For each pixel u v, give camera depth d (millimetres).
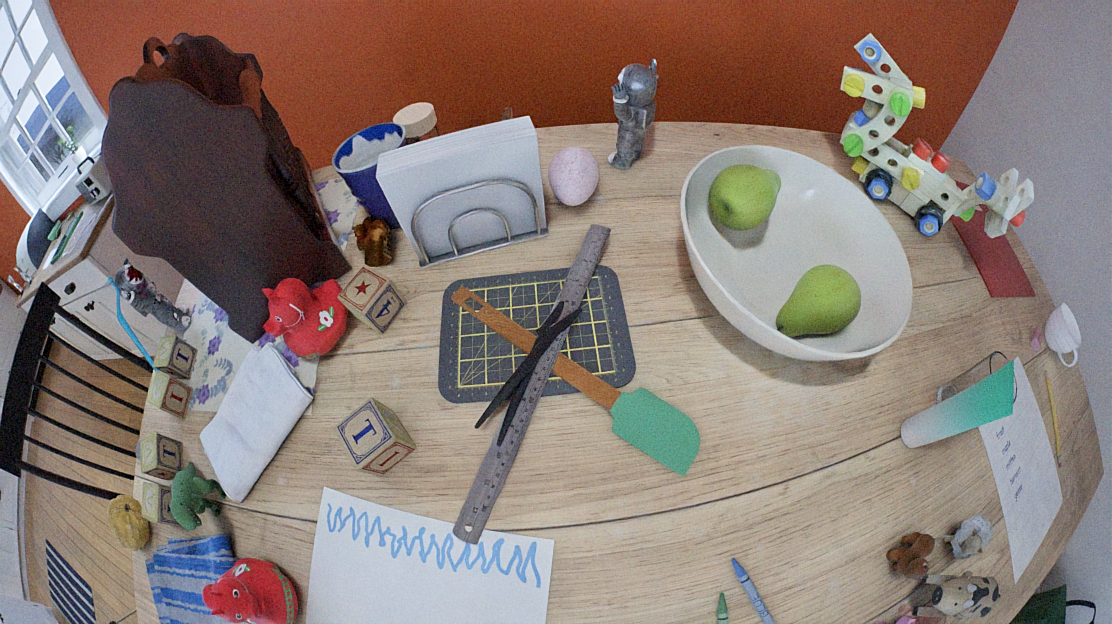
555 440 299
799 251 389
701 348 339
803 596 215
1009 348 313
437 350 341
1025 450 231
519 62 848
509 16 732
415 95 878
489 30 757
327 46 682
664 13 751
